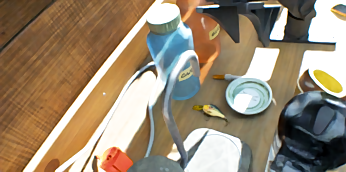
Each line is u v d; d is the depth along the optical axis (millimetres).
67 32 473
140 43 652
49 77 461
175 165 265
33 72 428
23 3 379
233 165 442
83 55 524
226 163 447
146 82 640
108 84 582
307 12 533
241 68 605
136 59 655
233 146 464
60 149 496
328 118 217
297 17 546
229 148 463
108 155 481
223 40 675
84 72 539
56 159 492
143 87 632
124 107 606
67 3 454
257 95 540
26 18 390
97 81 549
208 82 600
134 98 617
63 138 497
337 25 626
